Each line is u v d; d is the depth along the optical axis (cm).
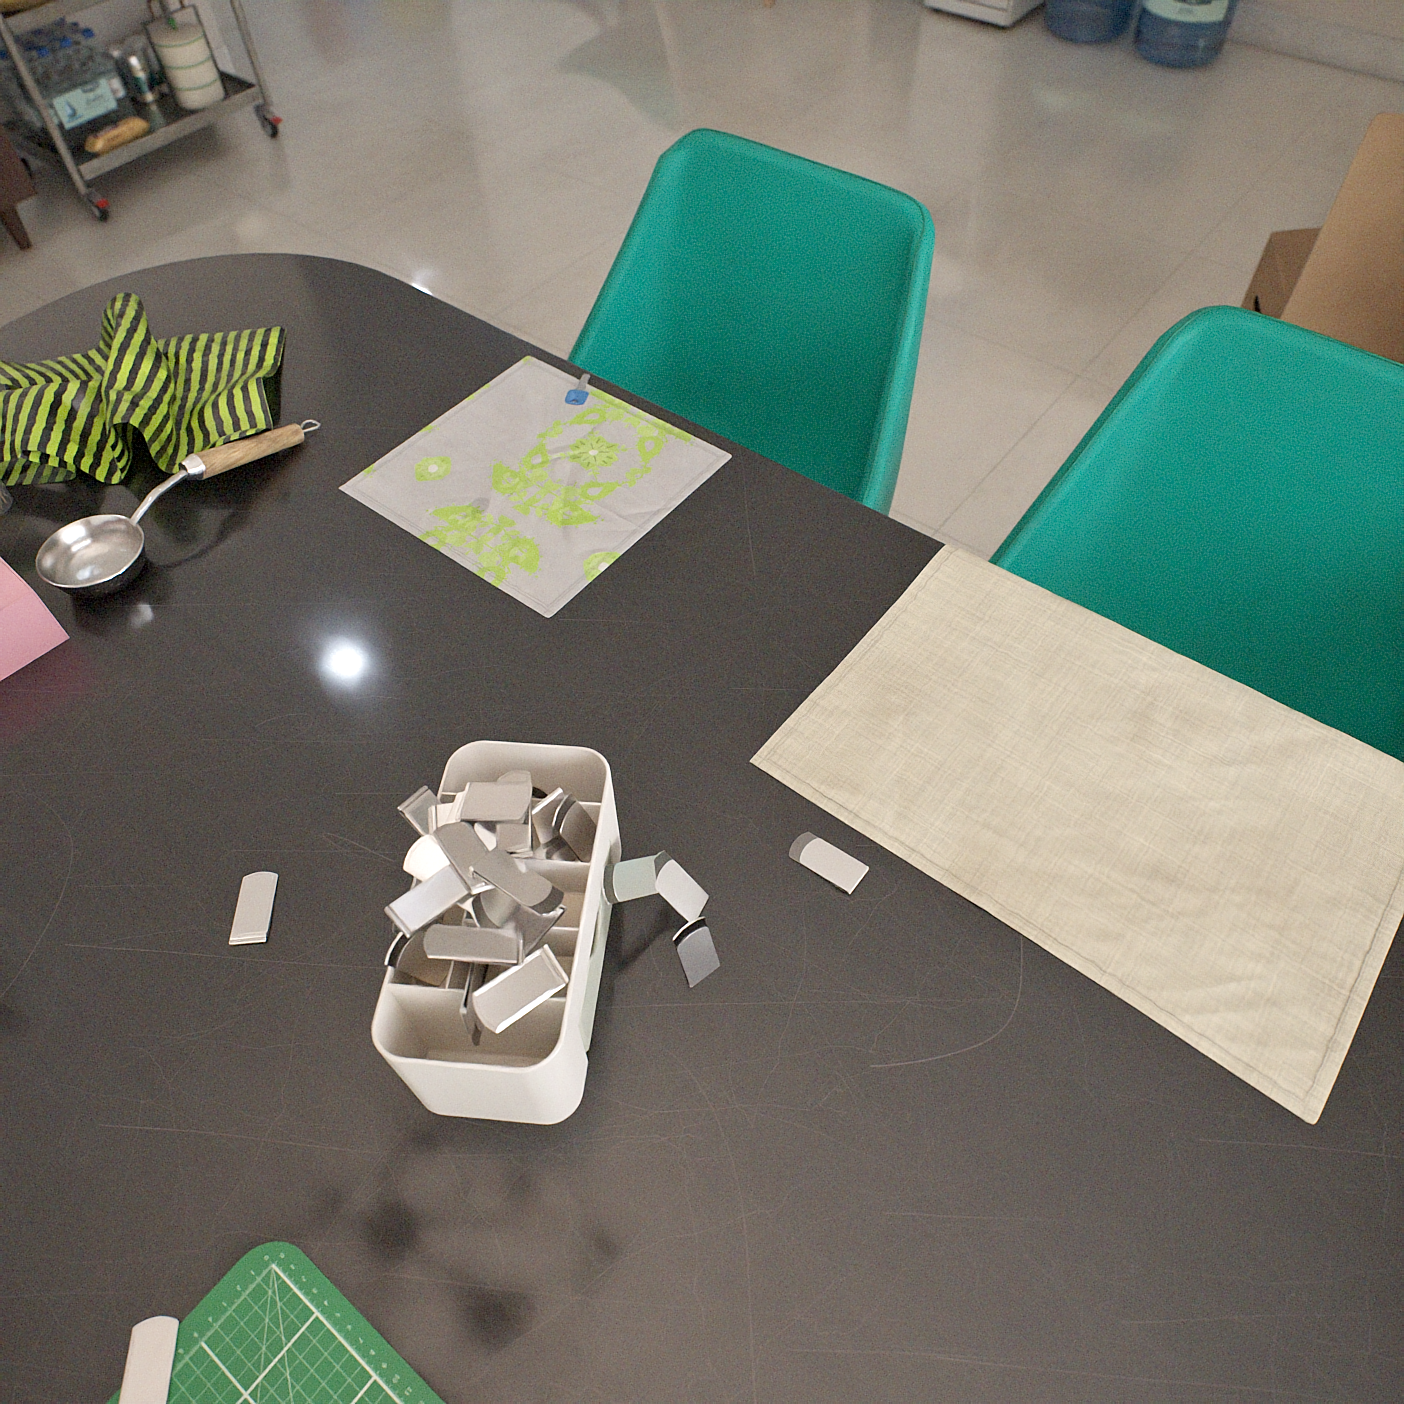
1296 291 185.5
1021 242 265.6
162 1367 59.6
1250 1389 58.2
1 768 85.2
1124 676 87.4
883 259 118.2
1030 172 286.3
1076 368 234.4
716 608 93.7
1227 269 256.3
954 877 77.2
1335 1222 63.1
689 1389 58.8
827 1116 67.4
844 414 132.5
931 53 331.9
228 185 292.4
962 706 86.4
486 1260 63.0
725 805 81.5
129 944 75.7
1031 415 225.1
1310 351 97.4
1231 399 103.6
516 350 117.4
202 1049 71.0
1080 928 74.6
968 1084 68.4
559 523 100.5
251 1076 69.8
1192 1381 58.5
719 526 99.9
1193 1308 60.6
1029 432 221.8
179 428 109.7
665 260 134.9
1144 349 238.0
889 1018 71.2
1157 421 108.6
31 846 80.7
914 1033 70.5
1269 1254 62.2
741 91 319.3
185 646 92.5
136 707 88.6
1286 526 106.5
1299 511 104.9
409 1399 58.7
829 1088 68.5
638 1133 67.1
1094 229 268.4
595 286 258.3
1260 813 79.8
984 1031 70.5
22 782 84.3
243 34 287.1
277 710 88.0
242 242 274.4
